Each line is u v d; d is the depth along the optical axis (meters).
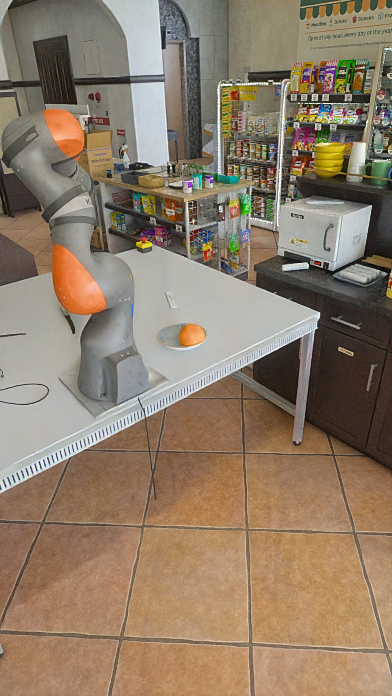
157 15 7.122
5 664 1.487
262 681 1.419
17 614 1.626
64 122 1.198
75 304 1.252
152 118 7.734
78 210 1.236
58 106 4.804
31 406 1.434
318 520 1.921
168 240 3.837
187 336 1.659
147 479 2.152
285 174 5.267
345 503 1.993
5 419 1.383
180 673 1.446
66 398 1.464
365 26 4.320
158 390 1.483
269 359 2.423
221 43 9.728
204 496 2.052
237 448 2.309
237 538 1.860
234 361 1.622
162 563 1.777
